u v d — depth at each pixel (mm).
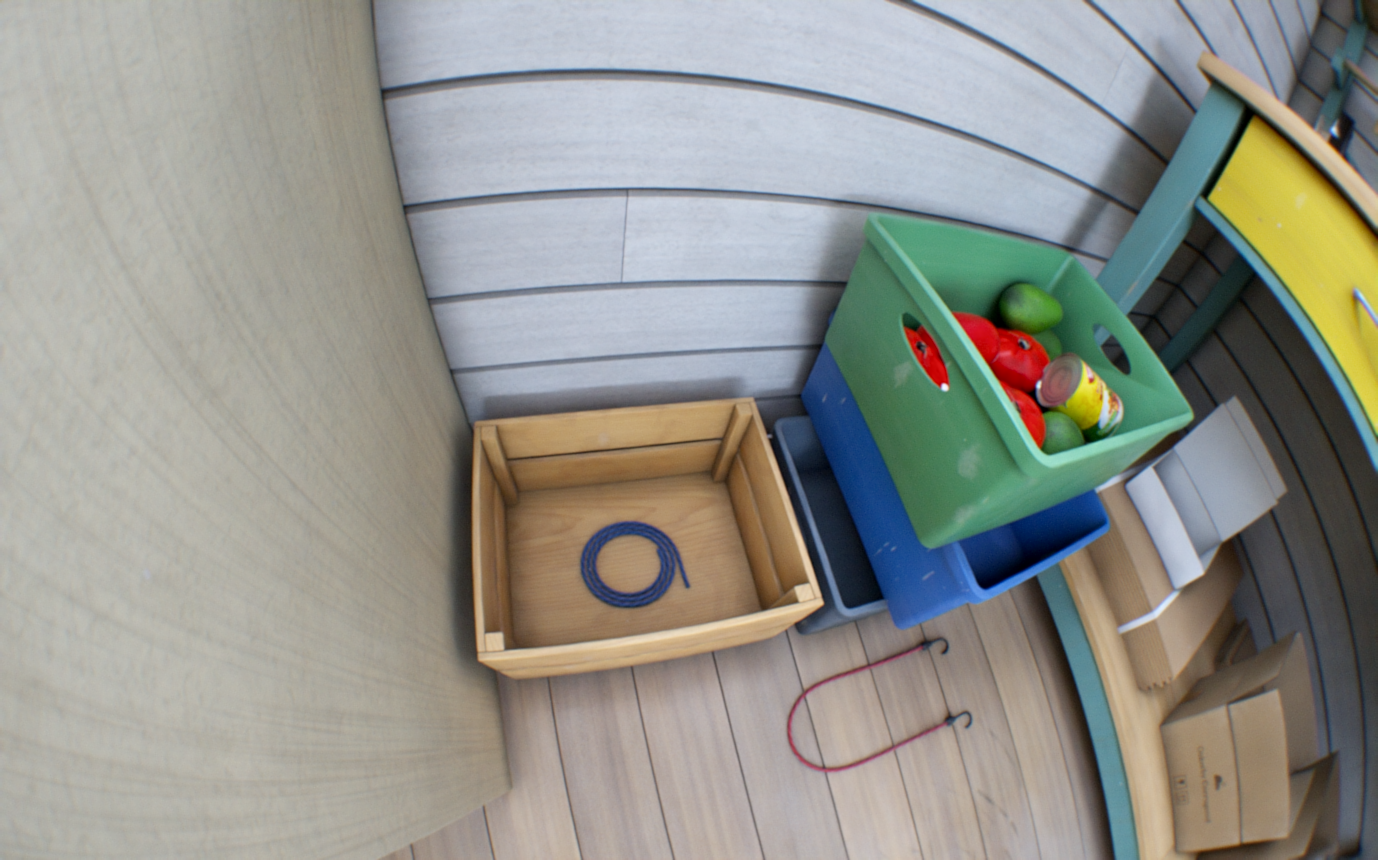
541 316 538
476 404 635
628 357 632
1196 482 554
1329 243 139
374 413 310
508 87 319
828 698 612
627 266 508
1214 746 294
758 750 558
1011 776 529
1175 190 348
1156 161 448
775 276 564
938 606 441
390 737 227
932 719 596
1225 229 293
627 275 519
